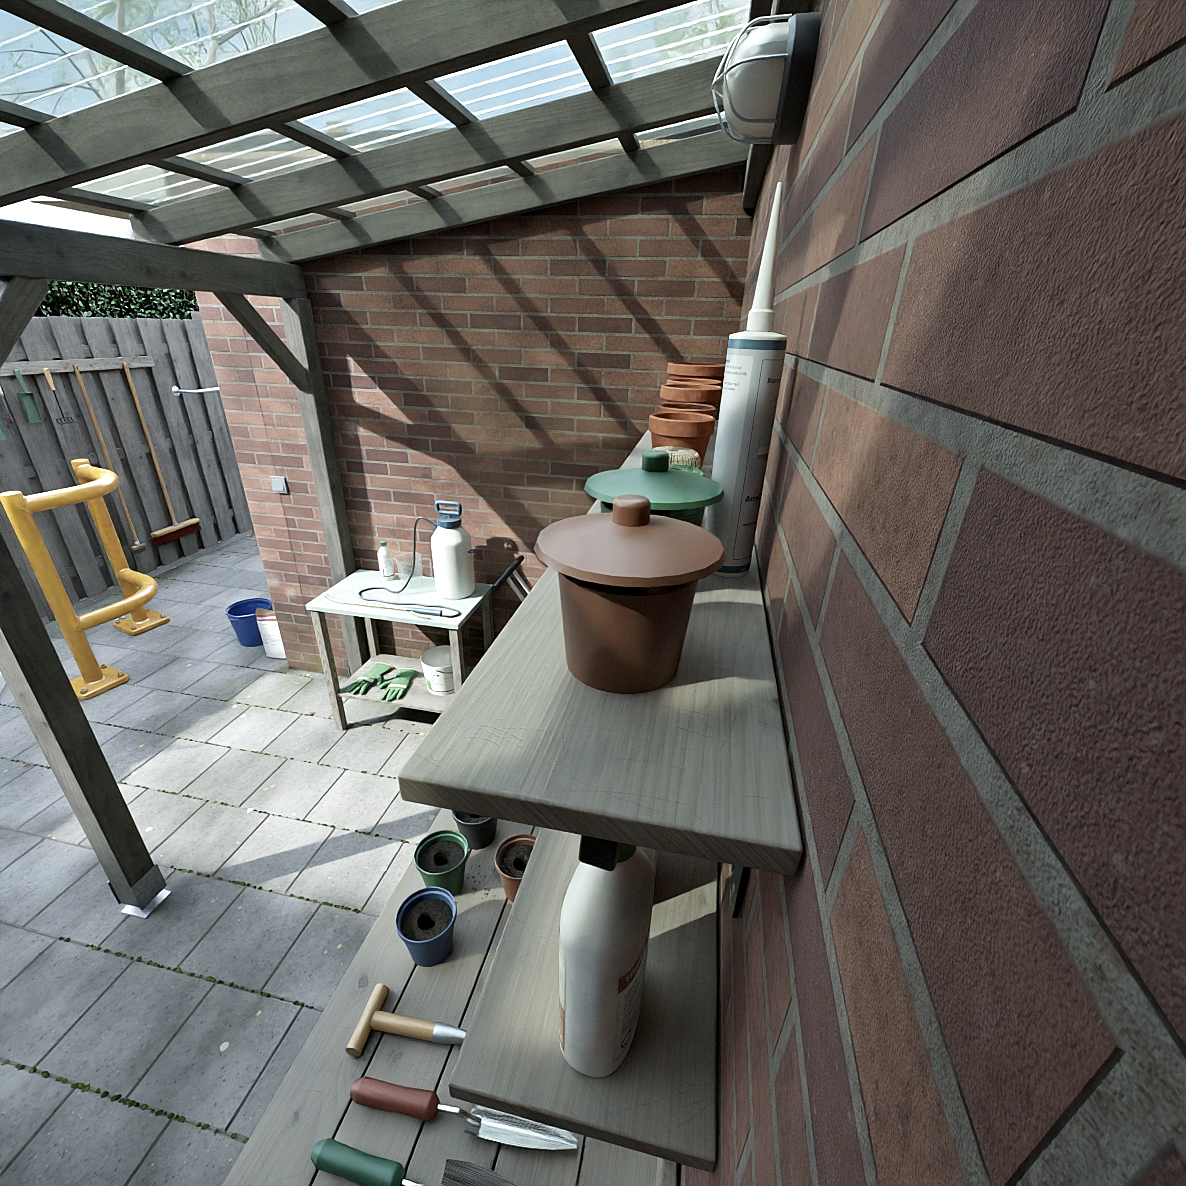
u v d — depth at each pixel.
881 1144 0.151
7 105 1.089
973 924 0.120
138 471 4.104
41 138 1.152
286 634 3.128
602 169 1.873
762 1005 0.319
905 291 0.214
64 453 3.620
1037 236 0.127
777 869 0.267
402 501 2.618
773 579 0.469
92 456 3.799
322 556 2.849
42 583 2.731
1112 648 0.090
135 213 1.721
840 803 0.221
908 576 0.178
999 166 0.149
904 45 0.257
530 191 1.943
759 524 0.623
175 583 4.219
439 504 2.426
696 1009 0.488
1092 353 0.103
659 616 0.337
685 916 0.565
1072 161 0.117
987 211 0.153
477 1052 0.454
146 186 2.233
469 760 0.305
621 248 1.999
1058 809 0.098
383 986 0.895
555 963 0.520
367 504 2.664
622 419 2.251
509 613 2.760
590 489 0.473
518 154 1.448
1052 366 0.115
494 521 2.563
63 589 2.802
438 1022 0.851
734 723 0.340
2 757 2.528
